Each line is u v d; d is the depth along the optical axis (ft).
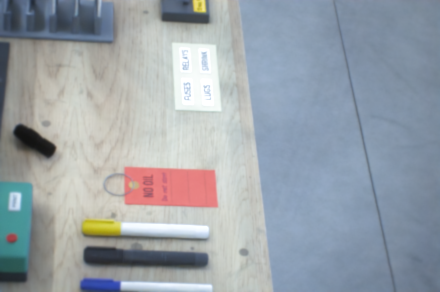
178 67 5.097
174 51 5.171
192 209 4.517
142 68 5.068
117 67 5.054
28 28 5.110
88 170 4.598
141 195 4.534
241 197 4.593
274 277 8.165
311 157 9.063
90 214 4.437
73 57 5.066
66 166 4.600
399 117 9.516
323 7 10.447
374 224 8.637
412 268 8.375
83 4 5.303
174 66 5.099
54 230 4.359
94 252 4.237
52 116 4.791
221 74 5.102
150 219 4.455
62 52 5.081
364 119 9.448
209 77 5.074
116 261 4.253
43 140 4.603
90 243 4.335
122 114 4.848
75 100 4.875
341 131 9.314
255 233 4.467
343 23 10.315
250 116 4.932
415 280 8.298
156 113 4.877
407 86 9.806
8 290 4.138
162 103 4.925
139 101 4.917
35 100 4.846
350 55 10.009
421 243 8.558
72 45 5.122
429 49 10.197
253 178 4.674
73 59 5.057
